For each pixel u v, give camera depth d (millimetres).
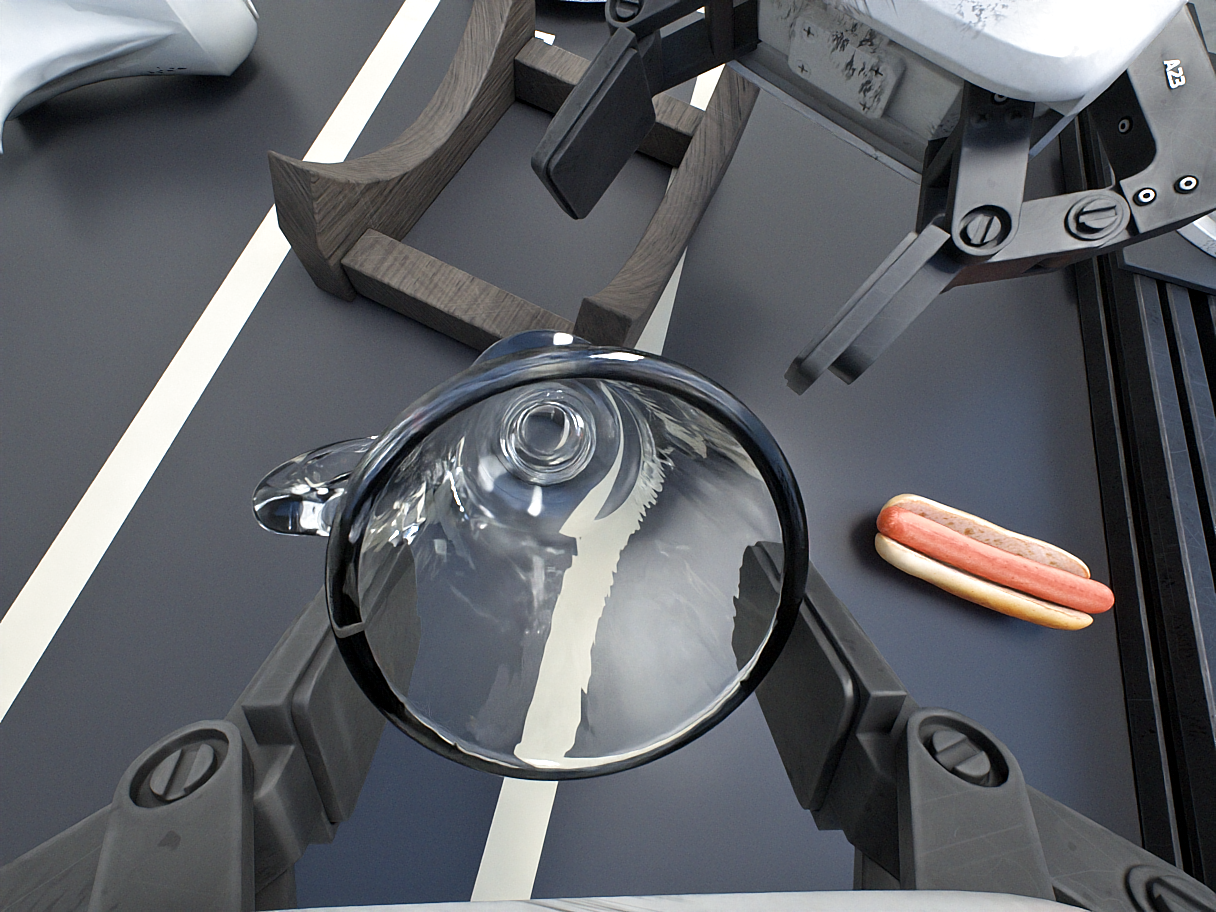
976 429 345
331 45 409
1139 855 56
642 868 240
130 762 234
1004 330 378
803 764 80
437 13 435
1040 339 378
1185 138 100
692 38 144
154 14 307
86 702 240
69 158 345
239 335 313
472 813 240
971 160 105
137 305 313
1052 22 89
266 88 386
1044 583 272
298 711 66
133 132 358
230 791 56
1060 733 281
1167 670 281
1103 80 91
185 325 312
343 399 306
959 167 105
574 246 364
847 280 379
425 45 420
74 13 299
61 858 54
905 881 52
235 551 270
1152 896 52
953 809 55
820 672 75
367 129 382
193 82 380
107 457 280
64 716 237
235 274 327
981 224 106
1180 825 256
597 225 373
